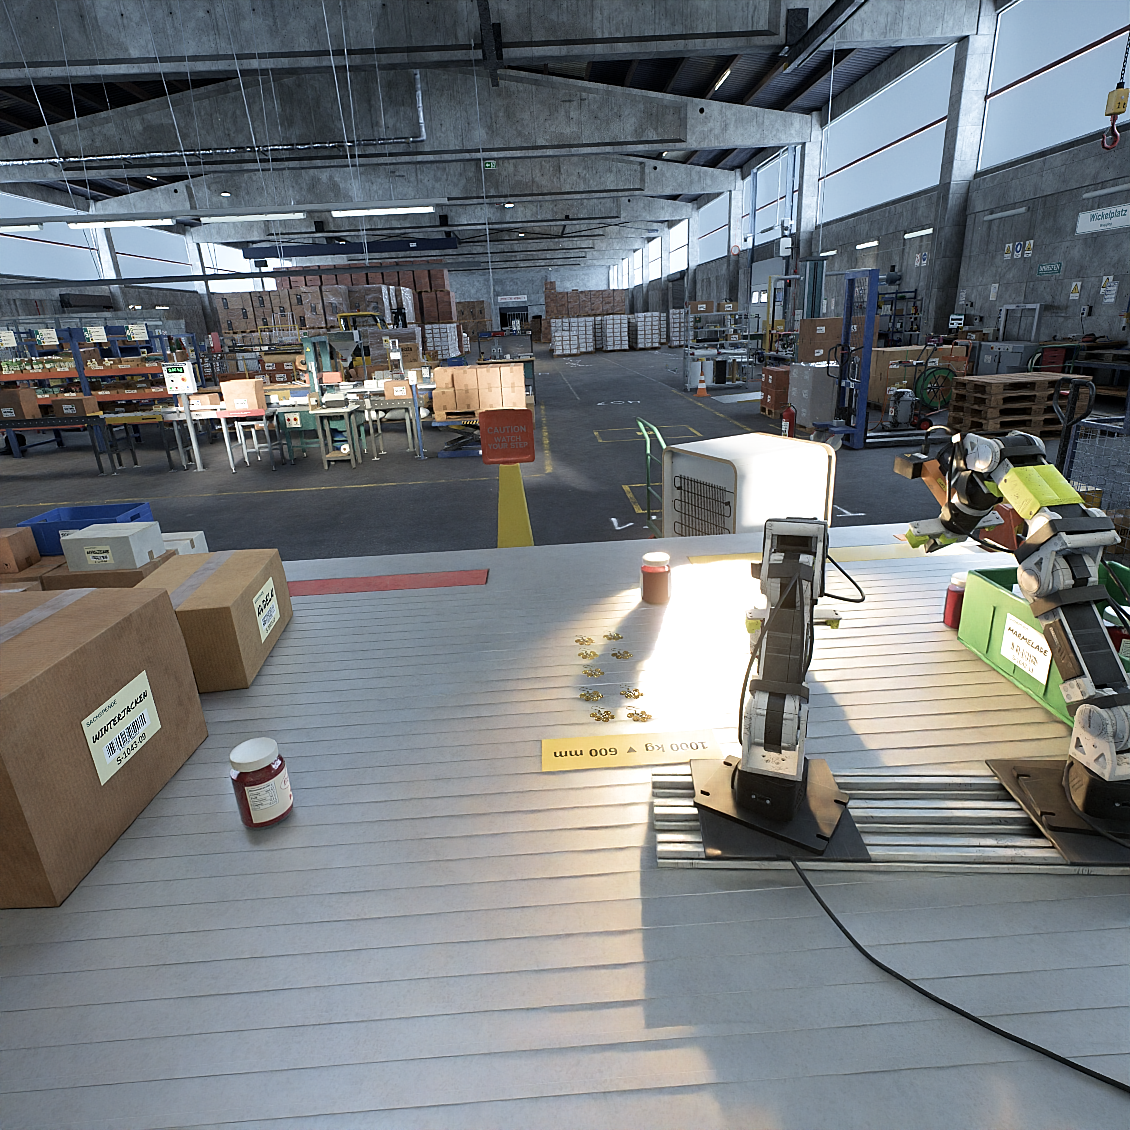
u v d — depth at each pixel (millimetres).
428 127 21556
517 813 1032
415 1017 738
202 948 835
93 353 11199
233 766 996
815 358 13043
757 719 907
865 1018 711
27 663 916
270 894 907
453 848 970
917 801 967
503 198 29920
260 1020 743
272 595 1633
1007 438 1025
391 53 13488
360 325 31325
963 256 15050
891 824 952
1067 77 12087
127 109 20963
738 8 13602
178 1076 692
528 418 3267
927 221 16261
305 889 912
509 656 1513
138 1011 762
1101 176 11312
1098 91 11461
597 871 915
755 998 738
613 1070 676
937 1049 680
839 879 882
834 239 21241
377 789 1103
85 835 956
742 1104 641
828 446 3044
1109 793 885
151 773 1104
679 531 3349
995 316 14128
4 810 855
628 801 1043
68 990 792
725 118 21675
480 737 1226
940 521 1170
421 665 1497
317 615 1788
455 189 29864
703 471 3086
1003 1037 688
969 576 1398
